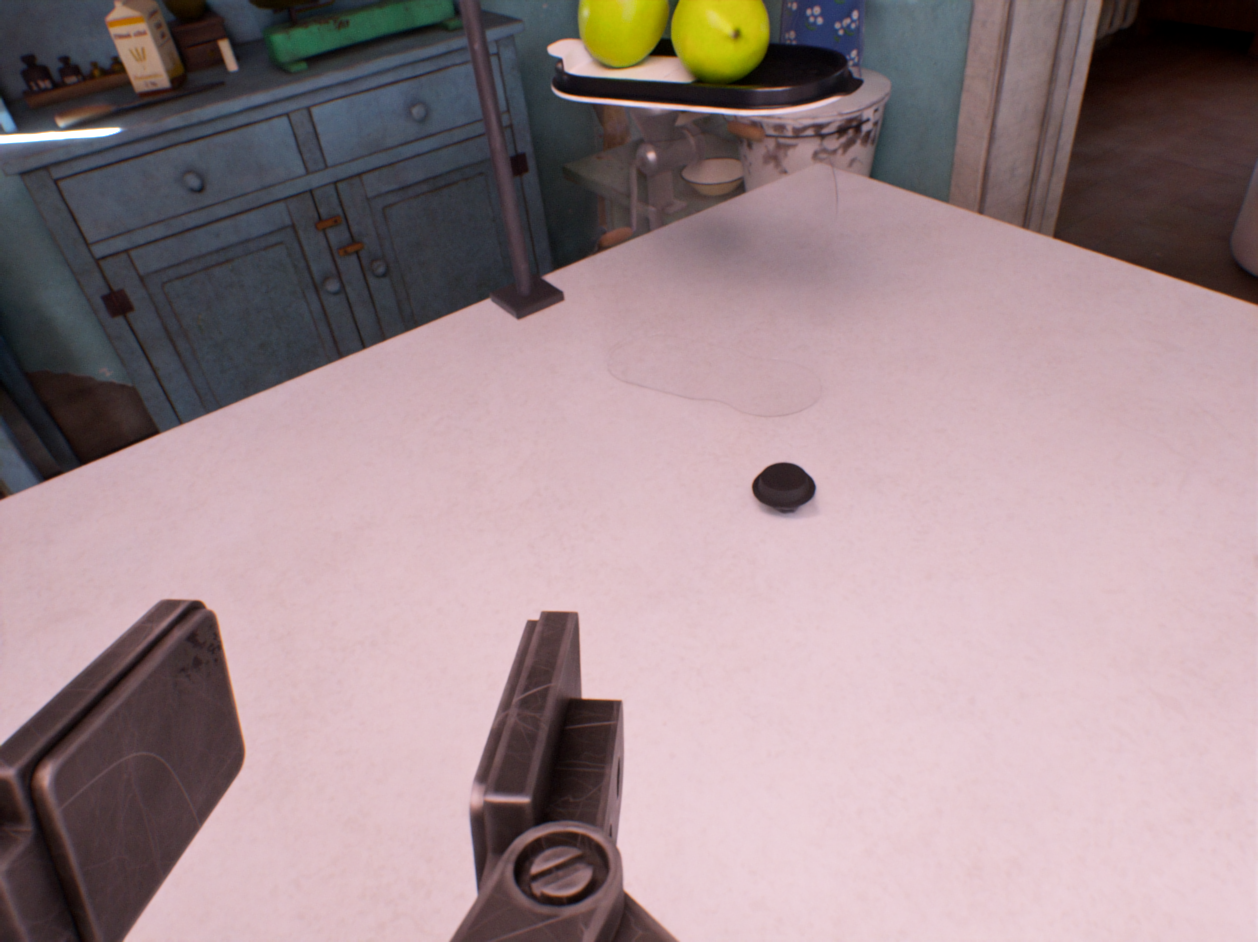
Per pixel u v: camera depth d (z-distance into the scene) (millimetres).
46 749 100
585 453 737
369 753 532
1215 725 486
